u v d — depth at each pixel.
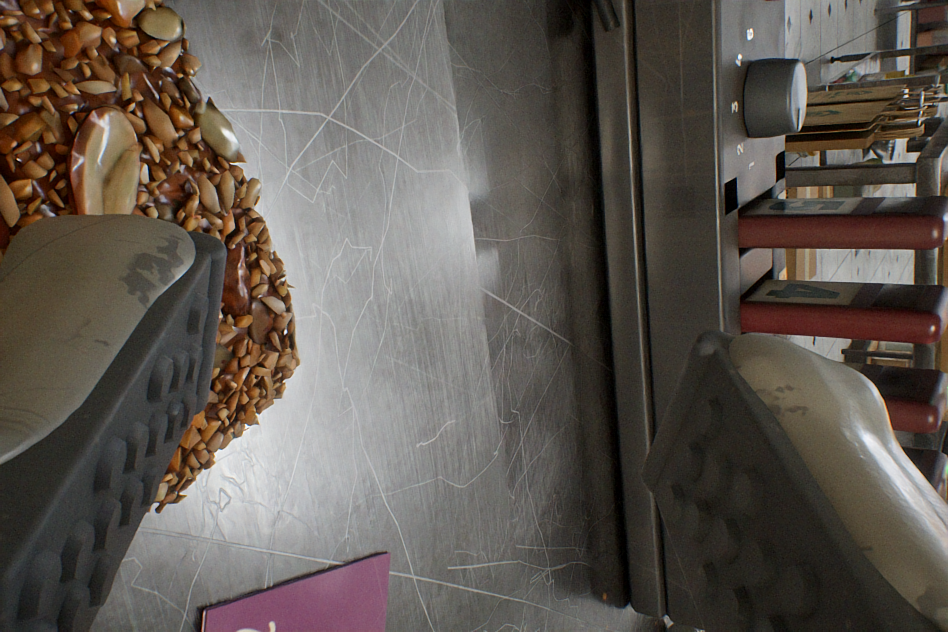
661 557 0.412
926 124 2.020
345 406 0.191
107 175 0.116
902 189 7.809
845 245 0.356
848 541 0.051
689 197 0.355
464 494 0.234
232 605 0.165
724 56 0.340
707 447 0.067
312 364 0.182
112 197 0.115
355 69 0.189
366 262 0.195
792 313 0.374
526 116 0.322
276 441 0.174
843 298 0.375
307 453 0.182
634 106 0.360
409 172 0.206
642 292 0.380
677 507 0.069
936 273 1.737
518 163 0.319
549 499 0.353
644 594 0.420
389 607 0.209
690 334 0.371
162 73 0.123
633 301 0.381
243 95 0.163
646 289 0.378
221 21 0.158
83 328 0.051
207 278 0.065
